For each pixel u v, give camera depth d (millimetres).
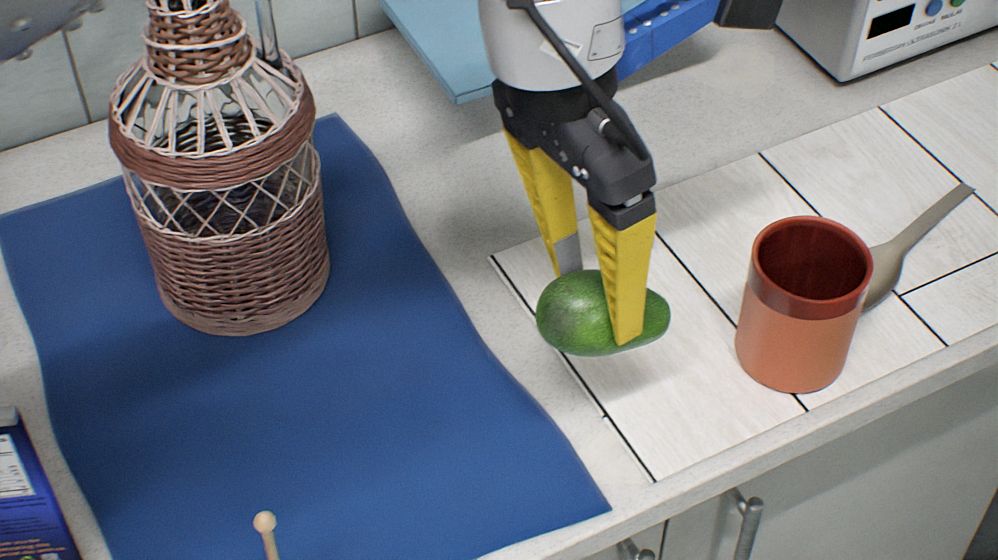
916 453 1171
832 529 1196
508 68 704
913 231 1049
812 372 934
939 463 1213
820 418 945
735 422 940
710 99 1177
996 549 1838
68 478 911
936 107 1167
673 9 748
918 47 1191
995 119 1156
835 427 954
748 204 1086
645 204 736
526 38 684
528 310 1009
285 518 888
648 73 1201
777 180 1105
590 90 654
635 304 812
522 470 912
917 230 1050
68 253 1048
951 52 1221
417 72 1201
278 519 887
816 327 898
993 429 1221
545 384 965
